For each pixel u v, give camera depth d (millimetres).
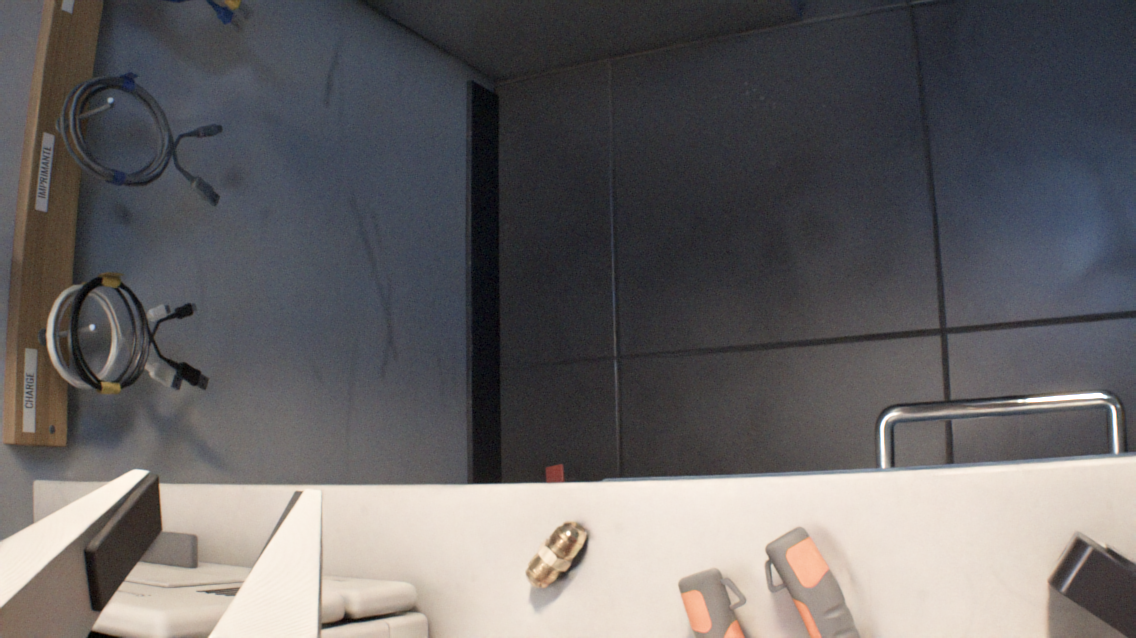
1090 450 1157
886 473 441
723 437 1373
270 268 1125
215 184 1054
